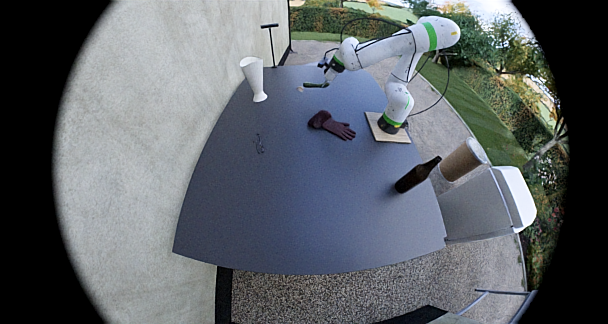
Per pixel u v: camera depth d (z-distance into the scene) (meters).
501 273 0.752
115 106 0.216
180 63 0.482
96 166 0.169
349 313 0.885
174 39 0.383
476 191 0.849
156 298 0.283
